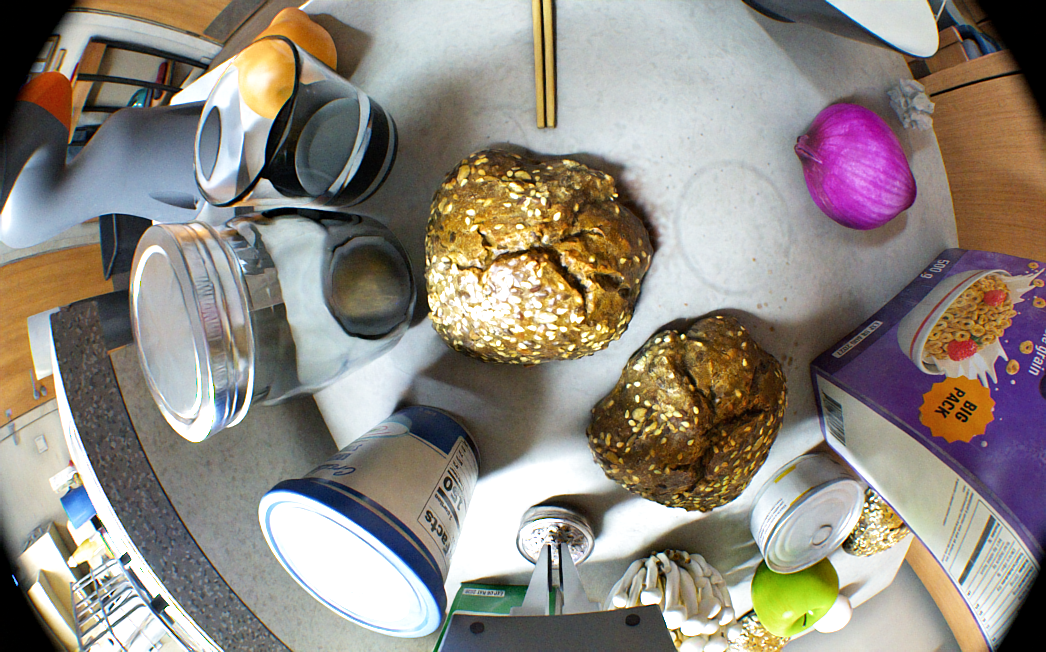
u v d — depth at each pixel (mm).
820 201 129
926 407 76
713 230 160
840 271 150
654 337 173
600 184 148
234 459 166
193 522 119
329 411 227
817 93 124
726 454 142
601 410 183
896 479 89
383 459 142
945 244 120
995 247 80
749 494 193
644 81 146
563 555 179
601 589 232
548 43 143
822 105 126
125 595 229
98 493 70
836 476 148
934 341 91
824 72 118
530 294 141
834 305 155
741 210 155
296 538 113
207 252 67
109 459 78
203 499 132
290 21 109
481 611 217
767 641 192
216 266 69
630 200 164
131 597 84
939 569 127
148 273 65
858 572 197
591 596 236
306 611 164
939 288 107
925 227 124
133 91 585
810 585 147
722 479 150
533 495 216
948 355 78
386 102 168
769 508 172
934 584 124
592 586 232
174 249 59
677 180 157
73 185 125
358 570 109
